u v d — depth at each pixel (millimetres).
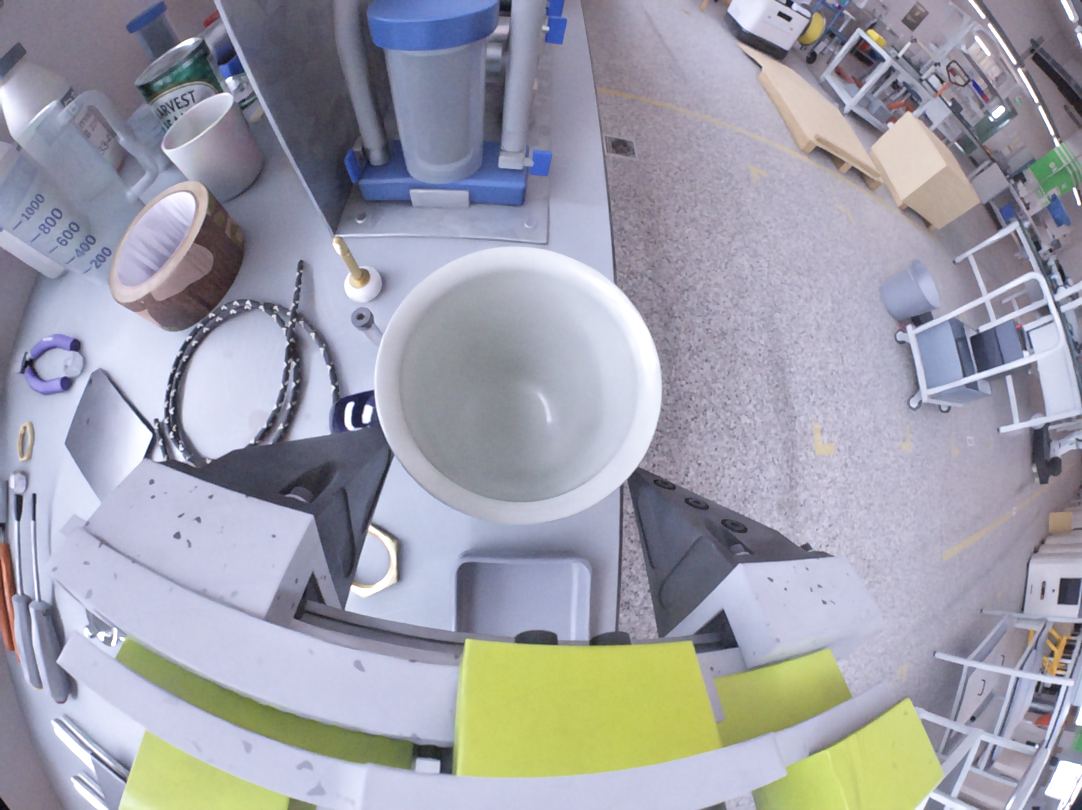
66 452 140
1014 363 628
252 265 200
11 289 131
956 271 1726
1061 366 852
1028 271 3241
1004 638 763
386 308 205
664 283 1126
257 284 197
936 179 1293
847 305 1272
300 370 190
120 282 133
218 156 168
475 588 174
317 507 56
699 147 1356
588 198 245
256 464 63
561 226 235
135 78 209
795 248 1290
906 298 1193
